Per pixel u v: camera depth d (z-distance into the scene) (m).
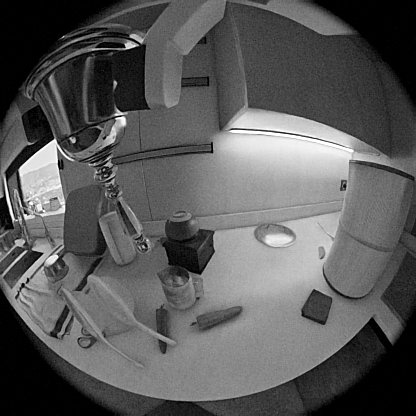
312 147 0.628
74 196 0.477
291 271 0.401
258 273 0.419
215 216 0.683
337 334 0.150
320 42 0.141
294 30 0.135
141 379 0.110
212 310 0.306
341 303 0.225
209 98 0.504
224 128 0.504
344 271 0.249
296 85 0.218
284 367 0.132
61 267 0.324
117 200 0.060
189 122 0.535
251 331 0.238
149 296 0.342
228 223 0.703
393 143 0.276
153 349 0.190
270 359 0.161
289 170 0.661
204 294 0.358
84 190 0.489
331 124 0.258
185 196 0.646
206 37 0.361
